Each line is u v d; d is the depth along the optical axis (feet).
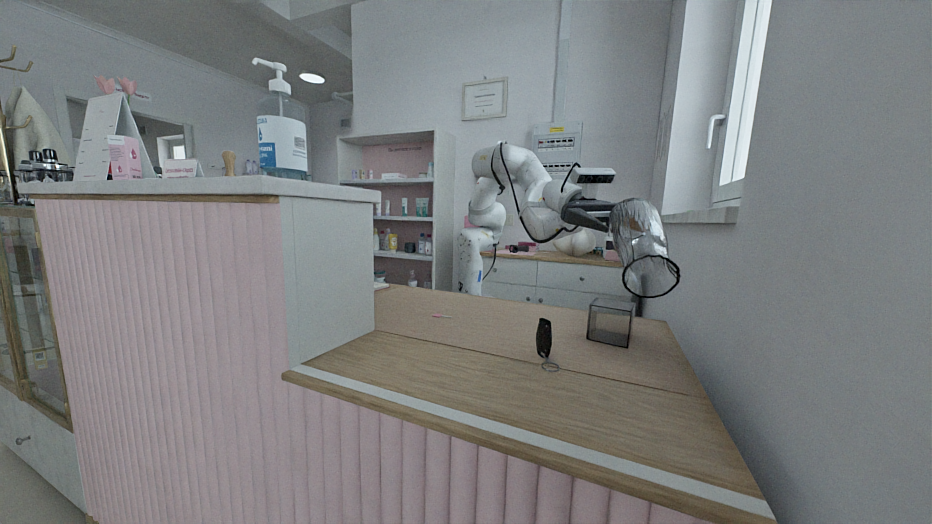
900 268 0.784
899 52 0.848
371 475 1.463
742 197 1.784
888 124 0.860
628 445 1.169
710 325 2.106
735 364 1.668
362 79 8.631
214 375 1.889
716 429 1.278
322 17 9.050
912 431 0.717
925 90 0.764
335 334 1.924
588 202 2.182
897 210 0.808
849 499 0.870
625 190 6.460
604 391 1.536
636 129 6.252
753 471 1.386
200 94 13.990
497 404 1.400
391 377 1.604
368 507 1.493
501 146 3.008
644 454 1.127
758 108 1.687
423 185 8.242
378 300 3.008
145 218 1.983
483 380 1.603
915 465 0.704
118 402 2.470
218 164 14.853
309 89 16.254
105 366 2.476
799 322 1.163
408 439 1.343
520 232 7.428
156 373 2.187
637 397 1.493
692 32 4.245
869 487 0.812
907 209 0.781
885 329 0.809
